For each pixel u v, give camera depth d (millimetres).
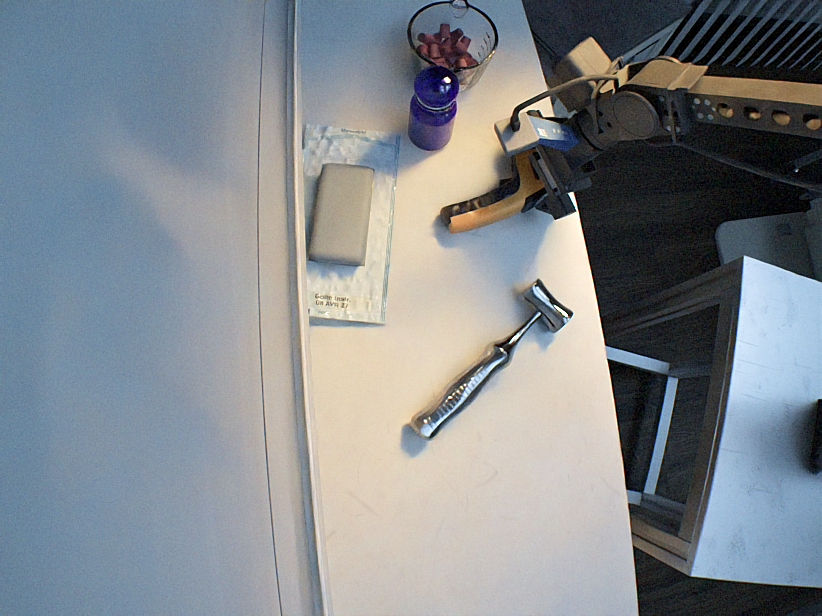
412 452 565
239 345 301
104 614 110
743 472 517
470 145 708
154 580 143
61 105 130
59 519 104
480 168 696
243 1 376
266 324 382
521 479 555
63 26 130
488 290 636
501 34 781
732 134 1812
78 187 139
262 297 378
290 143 563
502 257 652
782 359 567
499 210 639
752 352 571
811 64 1978
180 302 215
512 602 501
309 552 415
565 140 542
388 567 516
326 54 759
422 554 522
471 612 497
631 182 1722
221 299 276
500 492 549
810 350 571
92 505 120
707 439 564
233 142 331
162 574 150
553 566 516
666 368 1360
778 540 483
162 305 195
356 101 730
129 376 158
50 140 124
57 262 124
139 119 186
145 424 164
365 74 747
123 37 172
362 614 494
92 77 149
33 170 116
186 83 242
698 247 1641
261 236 396
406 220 667
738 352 571
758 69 1942
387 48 765
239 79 356
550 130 527
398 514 539
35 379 107
